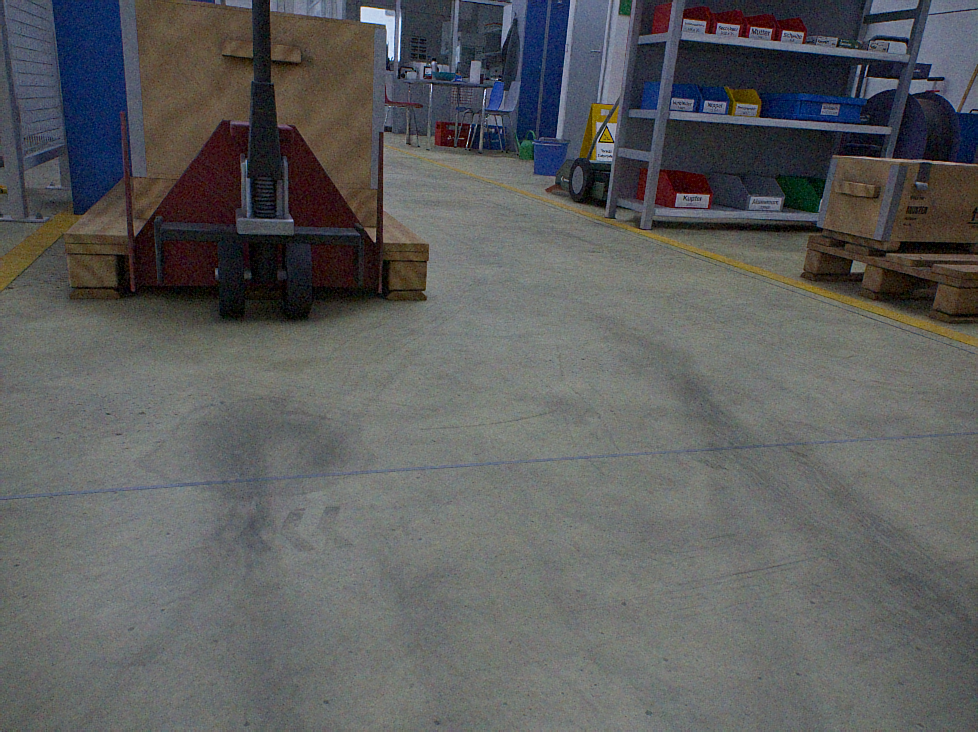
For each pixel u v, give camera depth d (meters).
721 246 3.267
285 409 1.216
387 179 5.011
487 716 0.634
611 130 6.572
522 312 1.927
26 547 0.814
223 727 0.604
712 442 1.220
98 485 0.947
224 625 0.717
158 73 1.841
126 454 1.030
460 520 0.929
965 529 1.011
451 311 1.883
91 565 0.791
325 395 1.286
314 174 1.775
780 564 0.892
